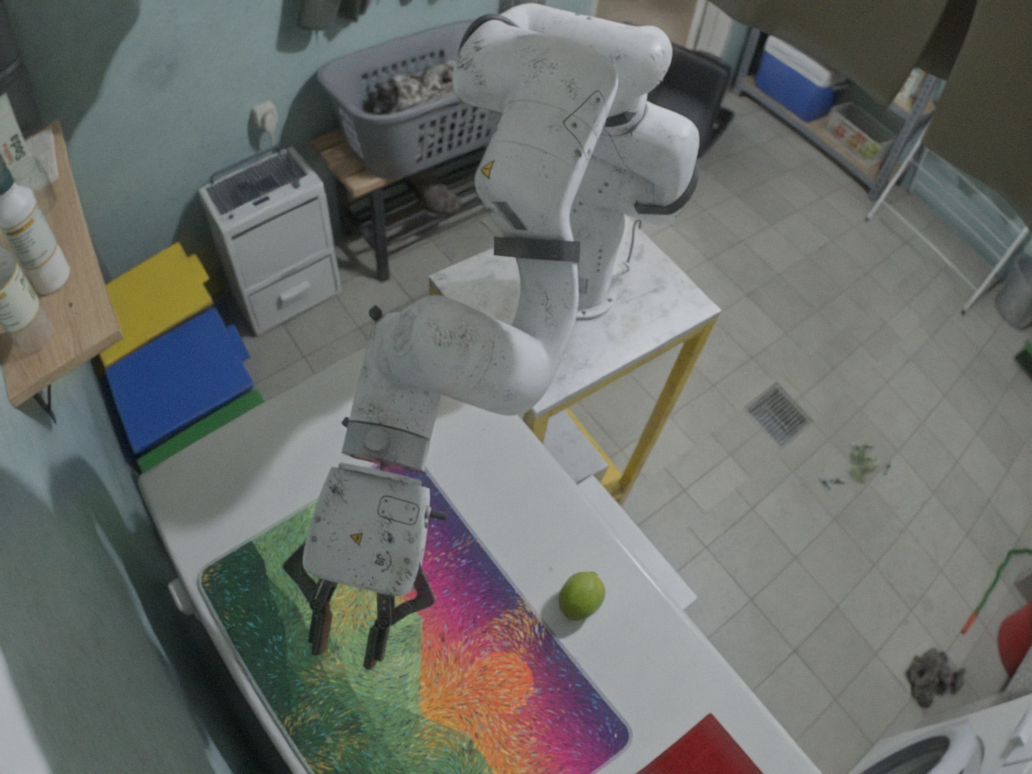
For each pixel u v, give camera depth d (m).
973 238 2.687
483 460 1.001
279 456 0.975
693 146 0.785
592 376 1.075
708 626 1.739
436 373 0.523
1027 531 1.946
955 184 2.628
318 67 1.780
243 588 0.862
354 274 2.269
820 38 0.449
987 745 0.992
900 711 1.613
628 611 0.899
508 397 0.568
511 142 0.528
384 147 1.747
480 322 0.540
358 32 1.764
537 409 1.036
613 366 1.088
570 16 0.611
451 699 0.815
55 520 0.722
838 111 2.797
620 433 2.030
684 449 2.019
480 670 0.838
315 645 0.557
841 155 2.792
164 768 0.588
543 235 0.559
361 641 0.844
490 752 0.782
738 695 0.842
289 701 0.790
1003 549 1.904
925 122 2.589
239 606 0.848
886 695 1.640
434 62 1.980
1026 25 0.278
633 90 0.629
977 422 2.177
